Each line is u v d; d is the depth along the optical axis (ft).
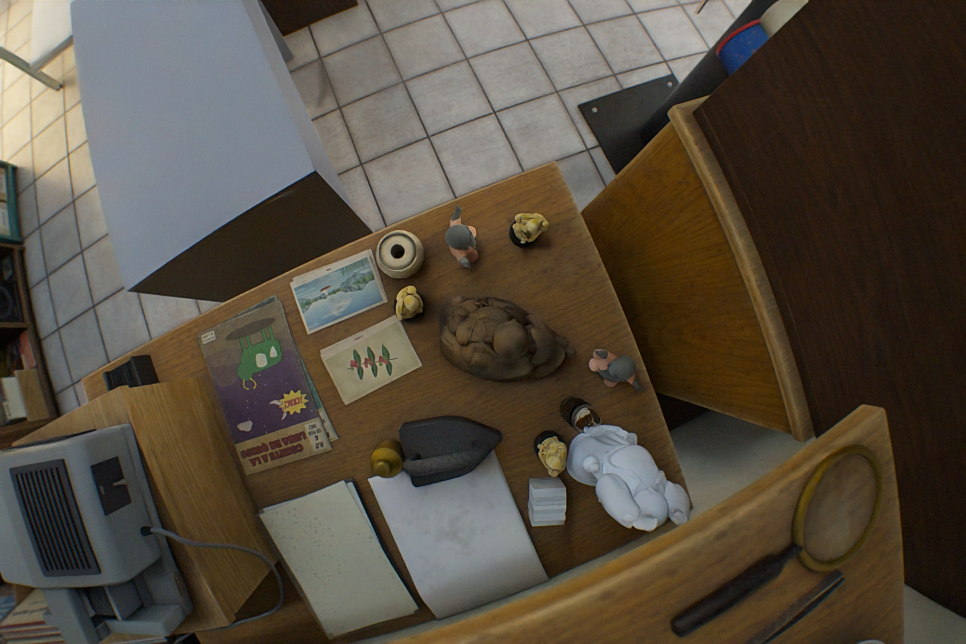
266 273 3.621
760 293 1.344
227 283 3.315
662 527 2.120
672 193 1.685
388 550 2.106
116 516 1.209
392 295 2.169
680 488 1.567
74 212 4.912
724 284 1.576
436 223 2.188
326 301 2.156
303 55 5.030
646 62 5.062
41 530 1.068
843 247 0.953
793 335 1.299
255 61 2.453
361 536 2.042
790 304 1.266
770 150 1.089
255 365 2.126
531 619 0.682
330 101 4.998
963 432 0.673
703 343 1.919
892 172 0.713
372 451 2.131
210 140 2.425
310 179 2.488
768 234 1.255
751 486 0.754
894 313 0.839
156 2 2.482
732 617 0.681
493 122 4.996
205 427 1.992
